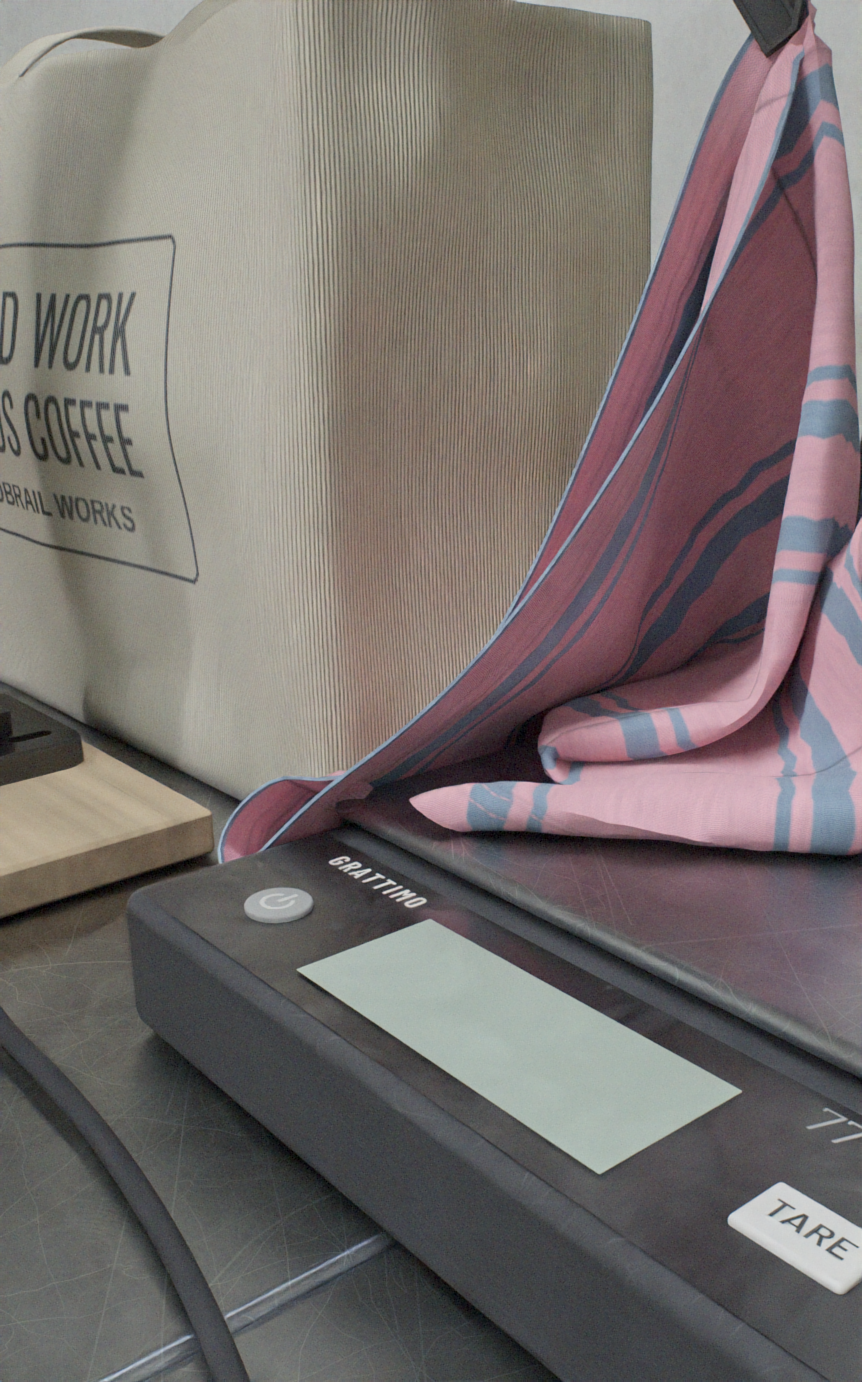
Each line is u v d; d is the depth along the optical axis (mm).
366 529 428
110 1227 267
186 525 459
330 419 404
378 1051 257
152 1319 243
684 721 368
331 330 396
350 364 405
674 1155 225
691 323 380
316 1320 242
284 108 379
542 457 466
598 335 469
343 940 300
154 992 323
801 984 263
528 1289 224
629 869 315
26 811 435
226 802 484
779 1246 201
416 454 435
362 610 432
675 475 406
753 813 318
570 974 284
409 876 332
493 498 458
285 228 388
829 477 362
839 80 624
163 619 492
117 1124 300
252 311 405
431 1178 241
